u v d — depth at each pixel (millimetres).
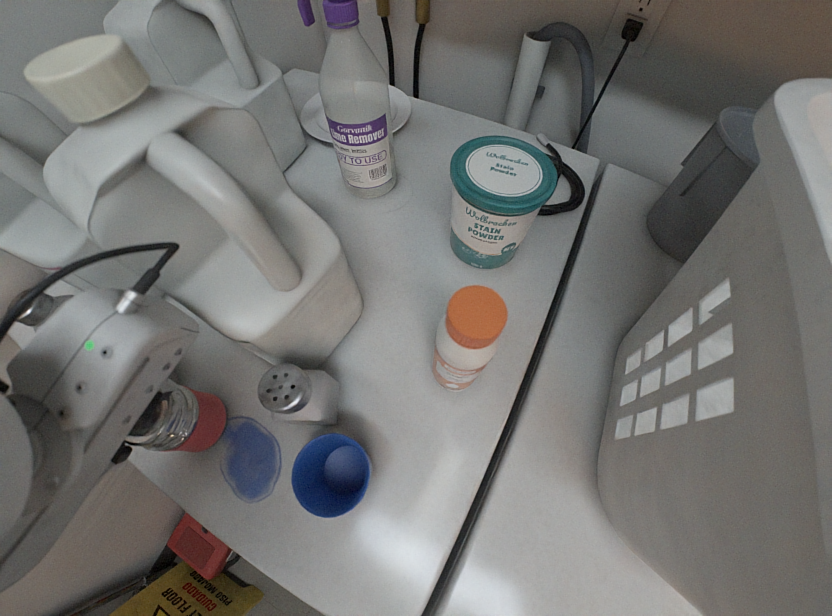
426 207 443
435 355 257
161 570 901
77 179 141
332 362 342
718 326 172
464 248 370
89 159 133
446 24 549
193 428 256
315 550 263
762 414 119
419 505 282
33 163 205
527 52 481
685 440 170
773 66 368
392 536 270
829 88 150
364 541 268
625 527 230
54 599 592
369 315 367
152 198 161
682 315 222
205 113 160
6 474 89
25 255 237
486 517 279
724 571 116
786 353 116
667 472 176
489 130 528
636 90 496
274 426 310
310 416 256
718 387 330
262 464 293
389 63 648
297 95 575
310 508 228
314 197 449
